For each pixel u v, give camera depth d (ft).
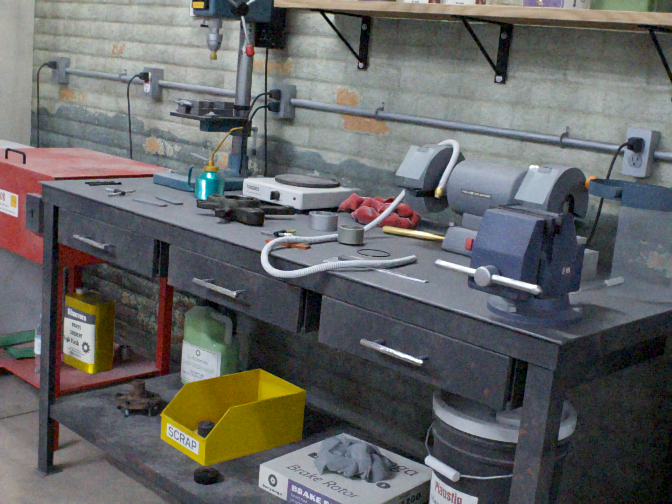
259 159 10.121
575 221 7.529
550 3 6.904
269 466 7.740
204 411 8.854
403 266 6.502
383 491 7.477
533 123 7.721
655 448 7.212
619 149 6.729
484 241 5.211
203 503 7.479
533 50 7.671
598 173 7.370
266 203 8.651
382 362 5.961
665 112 6.931
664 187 6.517
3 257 11.354
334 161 9.332
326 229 7.547
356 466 7.625
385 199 8.280
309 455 8.028
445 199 7.543
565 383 5.236
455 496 6.437
